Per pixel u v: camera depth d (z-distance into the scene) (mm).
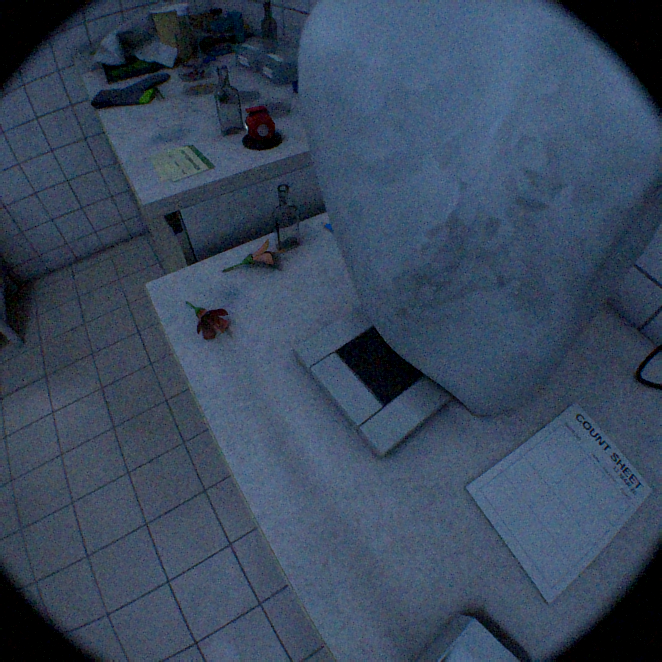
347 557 348
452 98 157
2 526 981
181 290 563
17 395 1274
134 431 1210
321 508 377
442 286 232
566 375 477
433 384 437
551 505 371
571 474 391
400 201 188
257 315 535
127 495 1080
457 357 303
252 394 457
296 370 478
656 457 401
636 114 105
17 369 1343
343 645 300
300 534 361
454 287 233
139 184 538
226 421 434
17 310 1532
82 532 1003
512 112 151
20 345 1411
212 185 547
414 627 309
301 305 547
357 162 186
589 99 117
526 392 307
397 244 208
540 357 235
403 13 153
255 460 407
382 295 256
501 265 198
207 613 896
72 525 1012
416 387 434
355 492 387
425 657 283
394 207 192
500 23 155
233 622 886
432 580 334
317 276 585
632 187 119
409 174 177
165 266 1703
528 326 216
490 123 160
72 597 886
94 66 948
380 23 150
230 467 402
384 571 340
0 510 1012
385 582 334
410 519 370
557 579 325
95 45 1122
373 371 447
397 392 430
